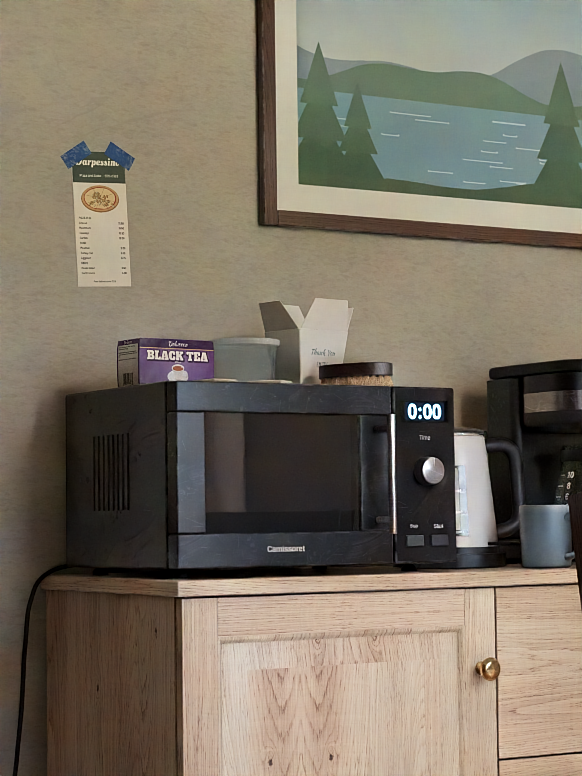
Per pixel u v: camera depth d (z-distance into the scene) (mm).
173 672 2727
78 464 3025
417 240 3525
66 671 3021
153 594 2762
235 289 3329
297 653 2809
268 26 3369
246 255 3344
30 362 3131
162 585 2739
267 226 3369
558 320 3676
